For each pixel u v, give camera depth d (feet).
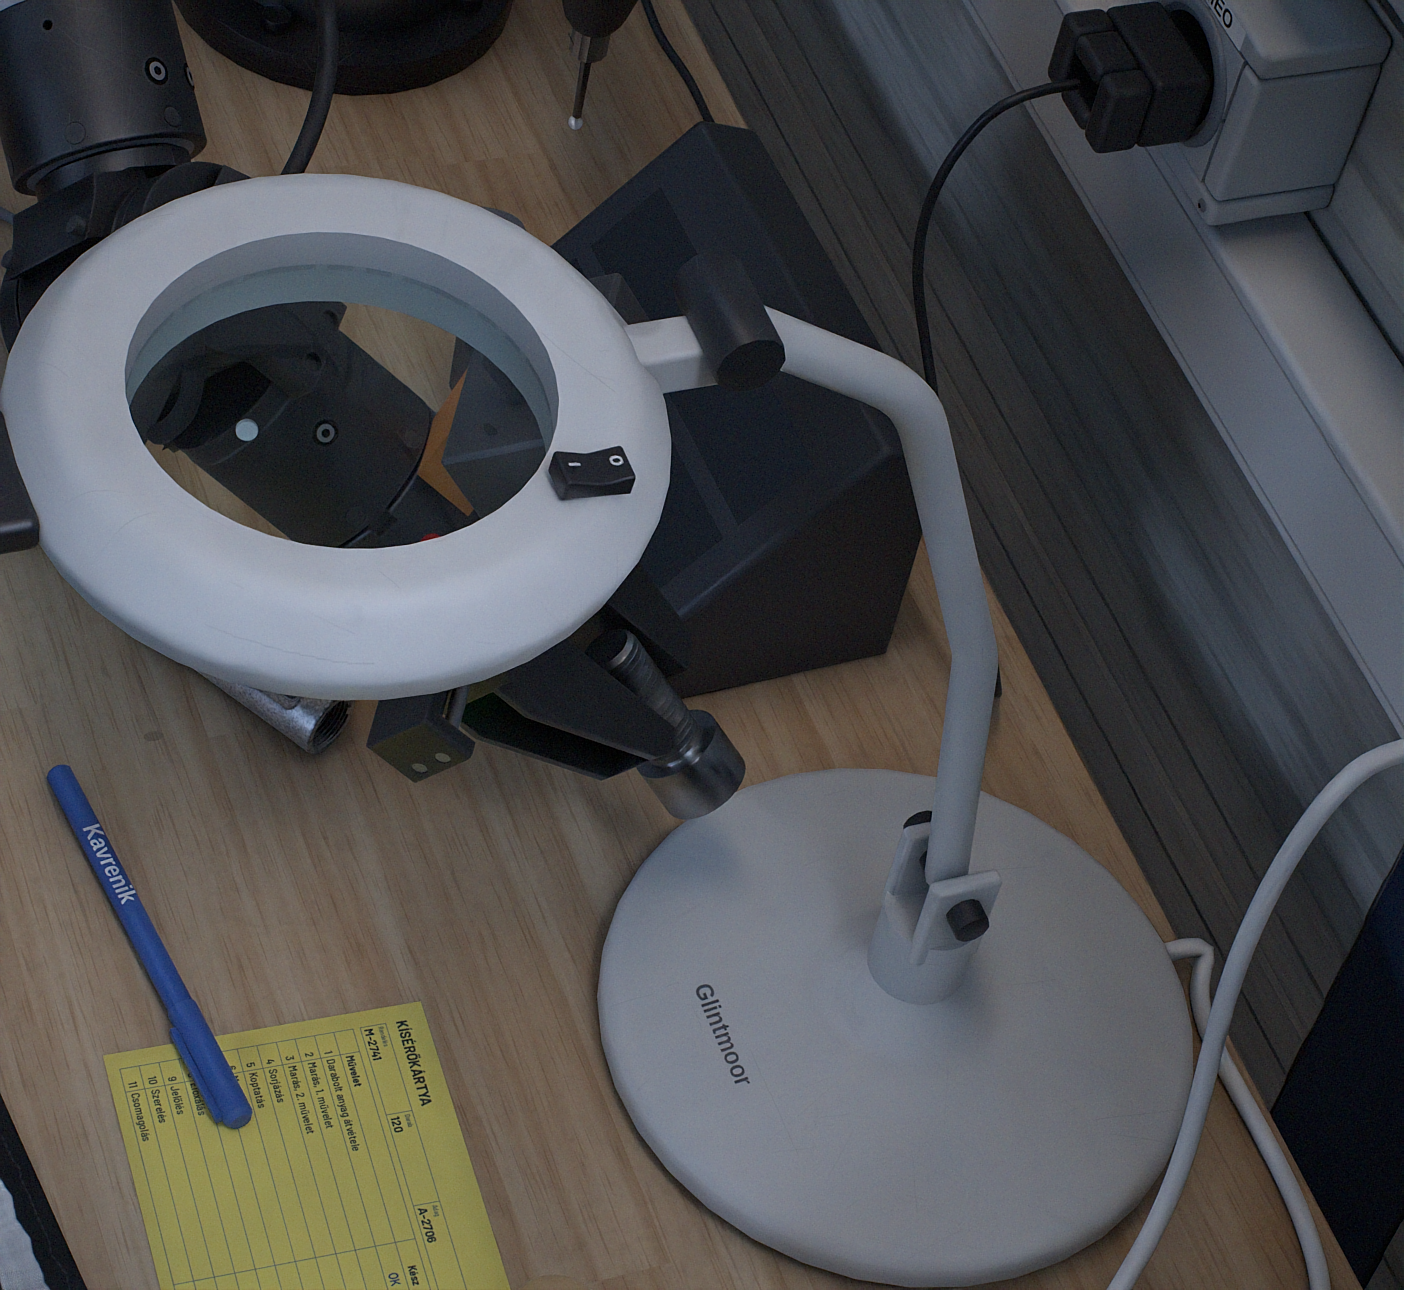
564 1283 3.471
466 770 4.157
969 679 3.499
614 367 2.929
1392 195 3.977
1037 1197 3.827
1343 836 4.309
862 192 5.289
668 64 4.996
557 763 3.789
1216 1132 3.999
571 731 3.714
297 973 3.942
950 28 4.920
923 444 3.184
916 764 4.268
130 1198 3.732
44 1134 3.765
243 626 2.733
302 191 3.007
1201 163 4.029
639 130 4.900
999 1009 3.944
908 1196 3.799
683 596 4.149
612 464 2.840
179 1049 3.832
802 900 4.007
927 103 5.028
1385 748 3.415
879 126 5.193
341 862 4.046
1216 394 4.140
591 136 4.878
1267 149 3.974
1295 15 3.910
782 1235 3.769
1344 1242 4.477
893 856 4.071
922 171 5.087
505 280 2.984
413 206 3.016
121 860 4.001
